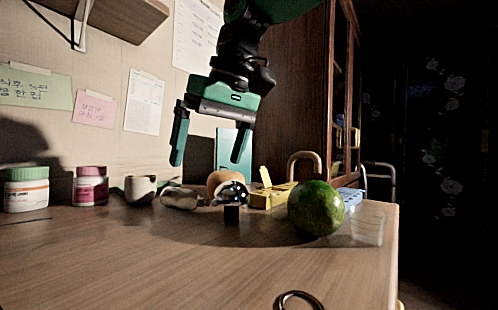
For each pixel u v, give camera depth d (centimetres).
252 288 14.9
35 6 36.8
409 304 106.1
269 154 77.6
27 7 36.0
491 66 160.4
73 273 16.4
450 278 130.3
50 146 38.4
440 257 156.4
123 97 48.0
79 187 34.9
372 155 136.4
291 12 22.3
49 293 14.2
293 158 65.0
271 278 16.1
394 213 35.2
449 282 126.1
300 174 68.5
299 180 68.8
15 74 34.9
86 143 42.6
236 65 23.8
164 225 27.0
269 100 77.9
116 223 27.3
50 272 16.6
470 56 168.0
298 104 69.3
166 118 57.0
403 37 223.9
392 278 16.8
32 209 32.7
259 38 28.4
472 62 167.2
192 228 26.2
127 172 49.1
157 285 15.0
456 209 171.8
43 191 34.0
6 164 34.4
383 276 16.9
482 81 163.4
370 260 19.3
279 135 74.6
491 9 178.3
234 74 24.5
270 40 77.9
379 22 198.9
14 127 35.0
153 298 13.7
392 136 198.9
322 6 64.0
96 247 20.6
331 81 64.3
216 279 15.8
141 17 39.4
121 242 21.8
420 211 186.6
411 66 192.4
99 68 44.2
